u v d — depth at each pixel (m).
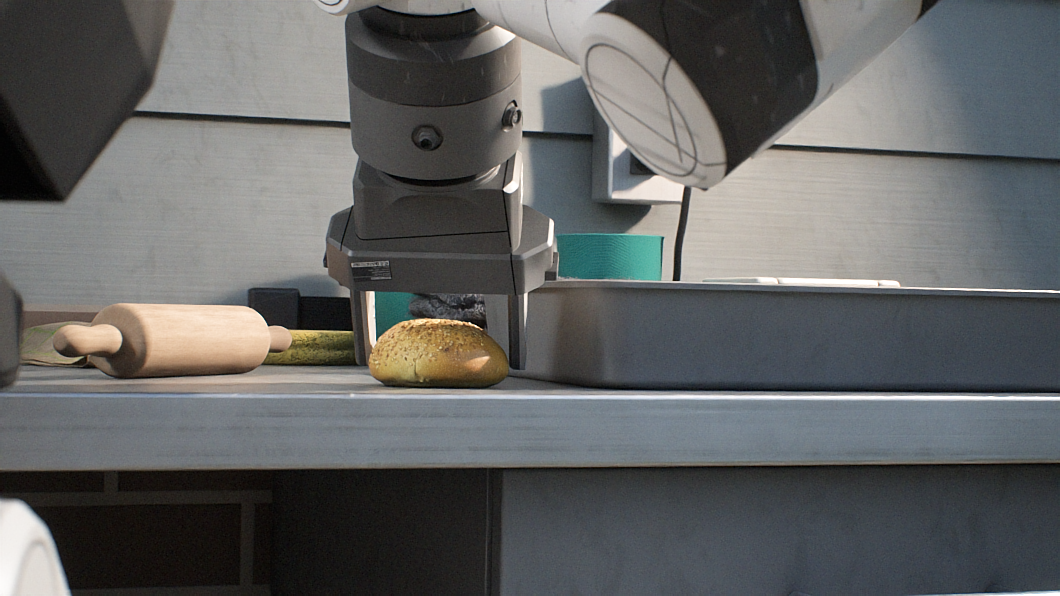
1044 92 1.819
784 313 1.102
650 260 1.543
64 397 0.929
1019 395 1.114
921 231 1.777
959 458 1.092
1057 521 1.160
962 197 1.794
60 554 1.517
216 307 1.176
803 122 1.732
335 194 1.596
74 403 0.931
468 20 0.953
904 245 1.770
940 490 1.134
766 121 0.687
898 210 1.771
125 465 0.939
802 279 1.450
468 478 1.094
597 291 1.078
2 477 1.502
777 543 1.099
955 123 1.784
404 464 0.985
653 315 1.079
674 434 1.034
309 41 1.587
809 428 1.061
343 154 1.601
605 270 1.530
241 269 1.566
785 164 1.736
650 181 1.630
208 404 0.952
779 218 1.730
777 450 1.054
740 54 0.667
